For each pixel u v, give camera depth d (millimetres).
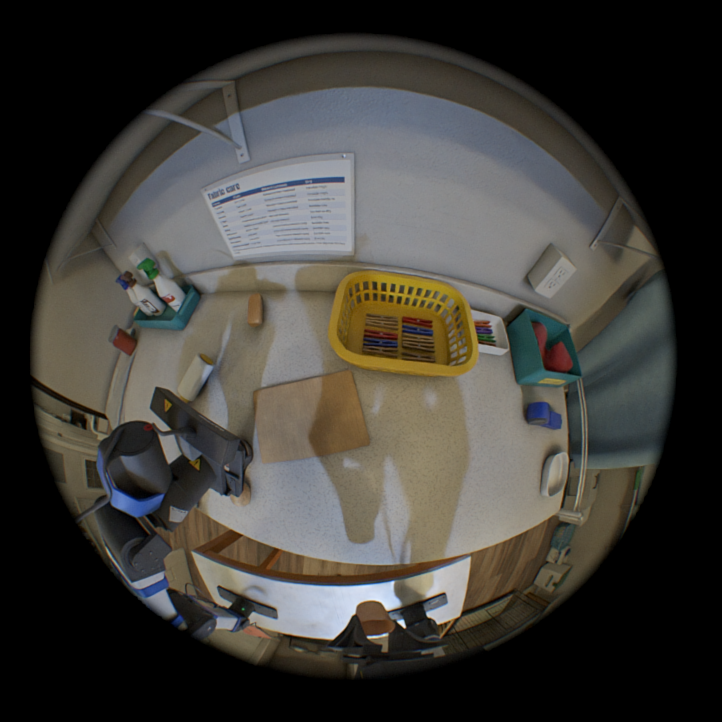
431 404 340
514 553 561
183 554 500
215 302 459
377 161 176
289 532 235
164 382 352
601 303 199
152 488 65
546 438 283
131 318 449
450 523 236
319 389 351
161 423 304
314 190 228
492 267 308
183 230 265
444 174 171
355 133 133
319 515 255
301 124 114
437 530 232
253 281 431
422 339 383
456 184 181
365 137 139
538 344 305
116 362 375
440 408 336
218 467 160
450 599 143
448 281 359
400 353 381
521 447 286
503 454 285
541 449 274
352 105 86
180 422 127
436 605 135
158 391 130
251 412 334
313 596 181
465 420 324
